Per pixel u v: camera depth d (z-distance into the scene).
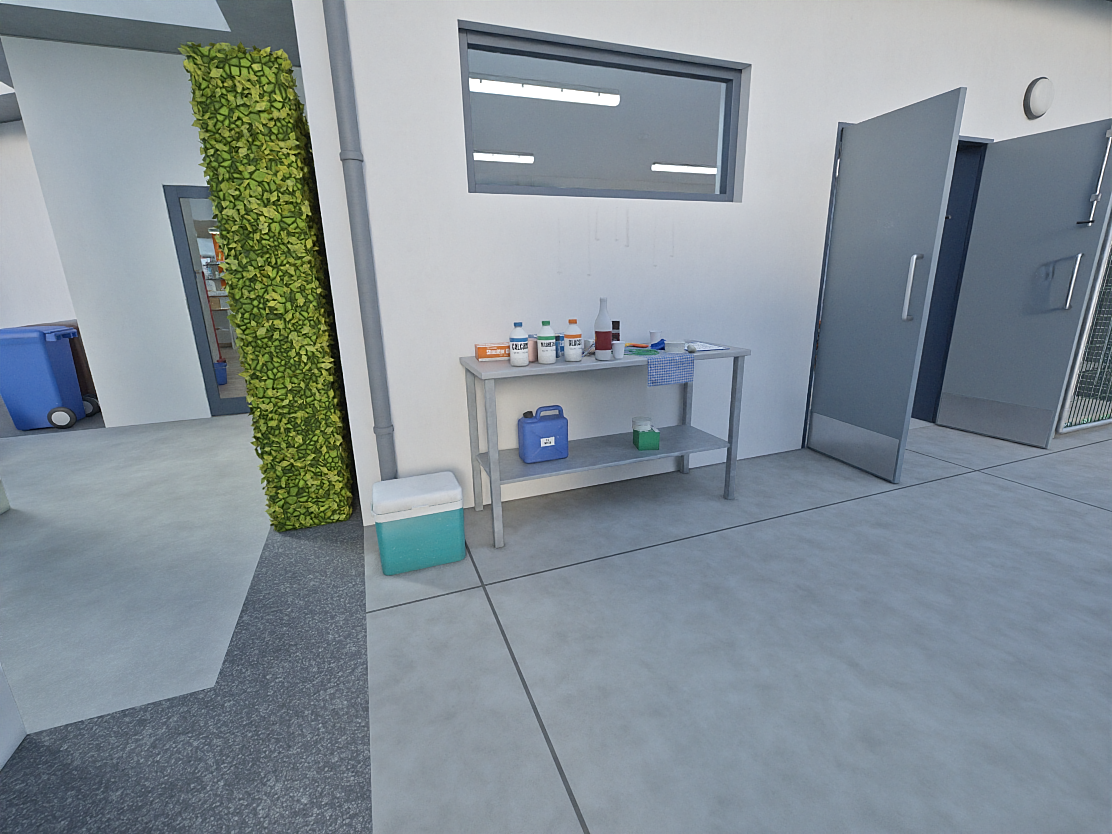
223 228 2.137
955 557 2.171
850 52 2.928
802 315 3.274
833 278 3.199
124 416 4.535
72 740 1.389
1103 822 1.125
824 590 1.967
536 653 1.672
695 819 1.151
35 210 5.846
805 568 2.116
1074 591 1.925
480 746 1.343
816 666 1.589
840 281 3.149
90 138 4.013
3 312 6.455
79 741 1.386
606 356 2.321
